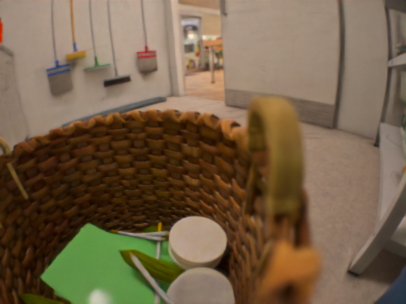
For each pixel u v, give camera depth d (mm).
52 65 1292
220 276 246
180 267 282
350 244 354
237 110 1509
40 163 307
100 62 1608
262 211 199
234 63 1431
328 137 935
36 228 281
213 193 342
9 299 103
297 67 1070
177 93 2244
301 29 941
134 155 411
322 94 1012
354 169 638
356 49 773
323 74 960
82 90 1575
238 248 275
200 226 330
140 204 451
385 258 274
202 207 382
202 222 339
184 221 335
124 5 1537
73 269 247
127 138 397
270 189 105
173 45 1974
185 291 225
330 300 246
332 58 878
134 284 262
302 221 102
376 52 683
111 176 416
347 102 939
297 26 951
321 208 490
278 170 98
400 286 73
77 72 1484
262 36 1159
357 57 788
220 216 332
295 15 925
